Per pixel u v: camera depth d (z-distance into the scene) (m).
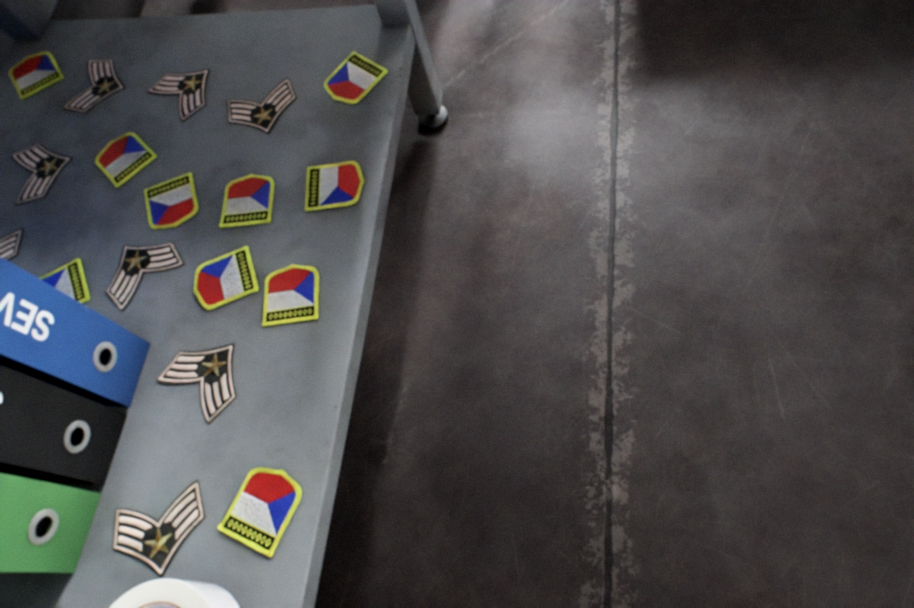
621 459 0.768
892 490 0.710
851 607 0.673
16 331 0.549
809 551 0.699
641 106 0.973
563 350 0.836
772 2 1.011
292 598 0.573
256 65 0.856
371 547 0.775
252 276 0.717
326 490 0.612
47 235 0.793
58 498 0.594
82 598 0.604
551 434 0.794
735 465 0.746
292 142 0.792
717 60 0.984
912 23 0.952
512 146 0.984
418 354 0.868
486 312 0.876
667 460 0.760
